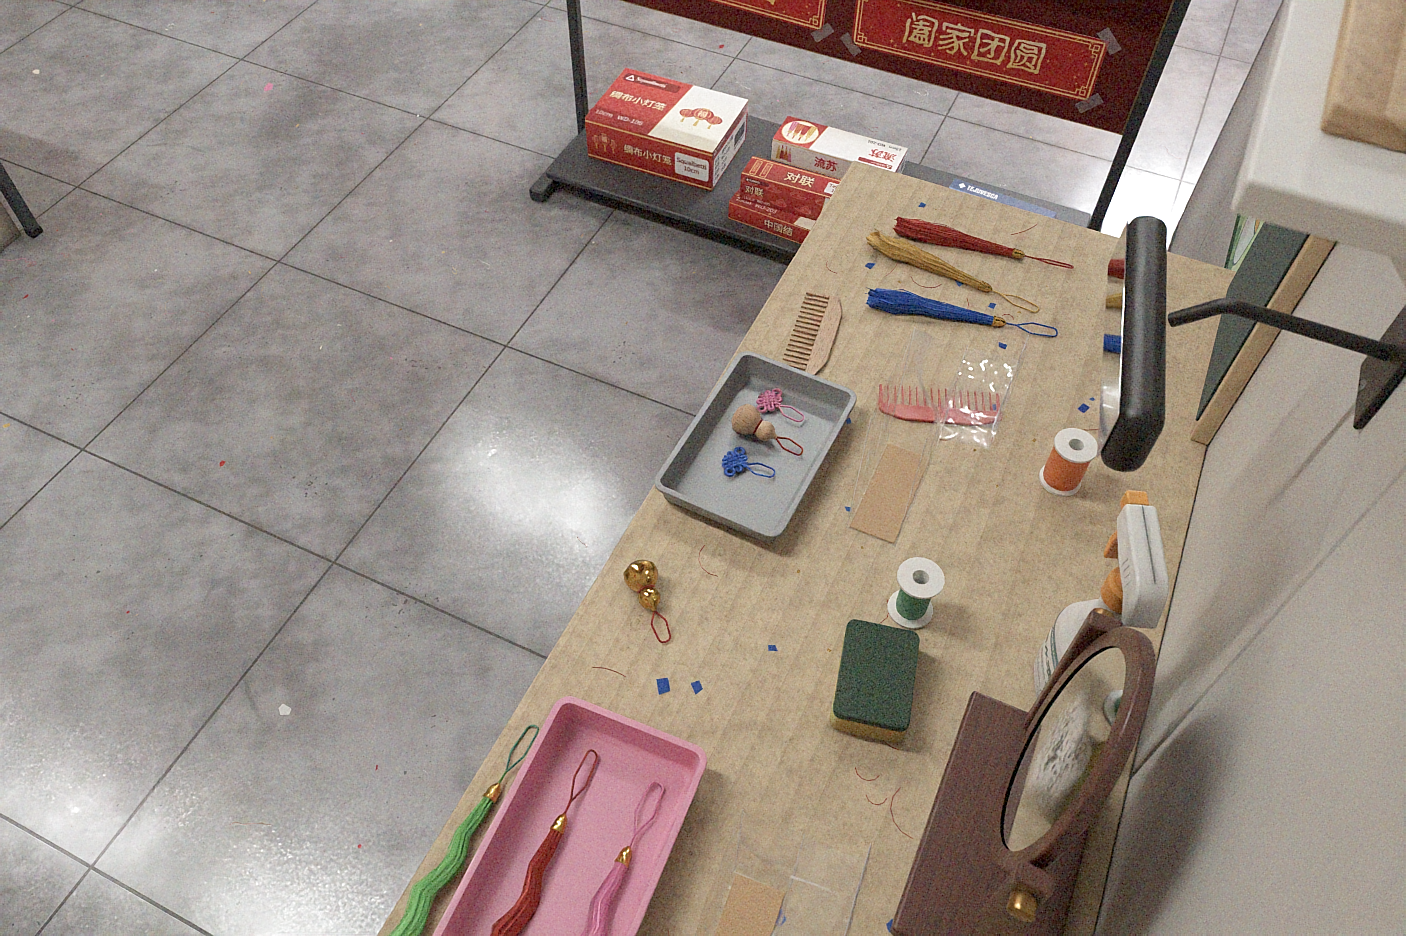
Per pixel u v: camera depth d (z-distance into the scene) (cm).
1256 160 39.4
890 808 89.1
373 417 217.3
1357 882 44.9
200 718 178.0
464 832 86.5
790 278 127.4
